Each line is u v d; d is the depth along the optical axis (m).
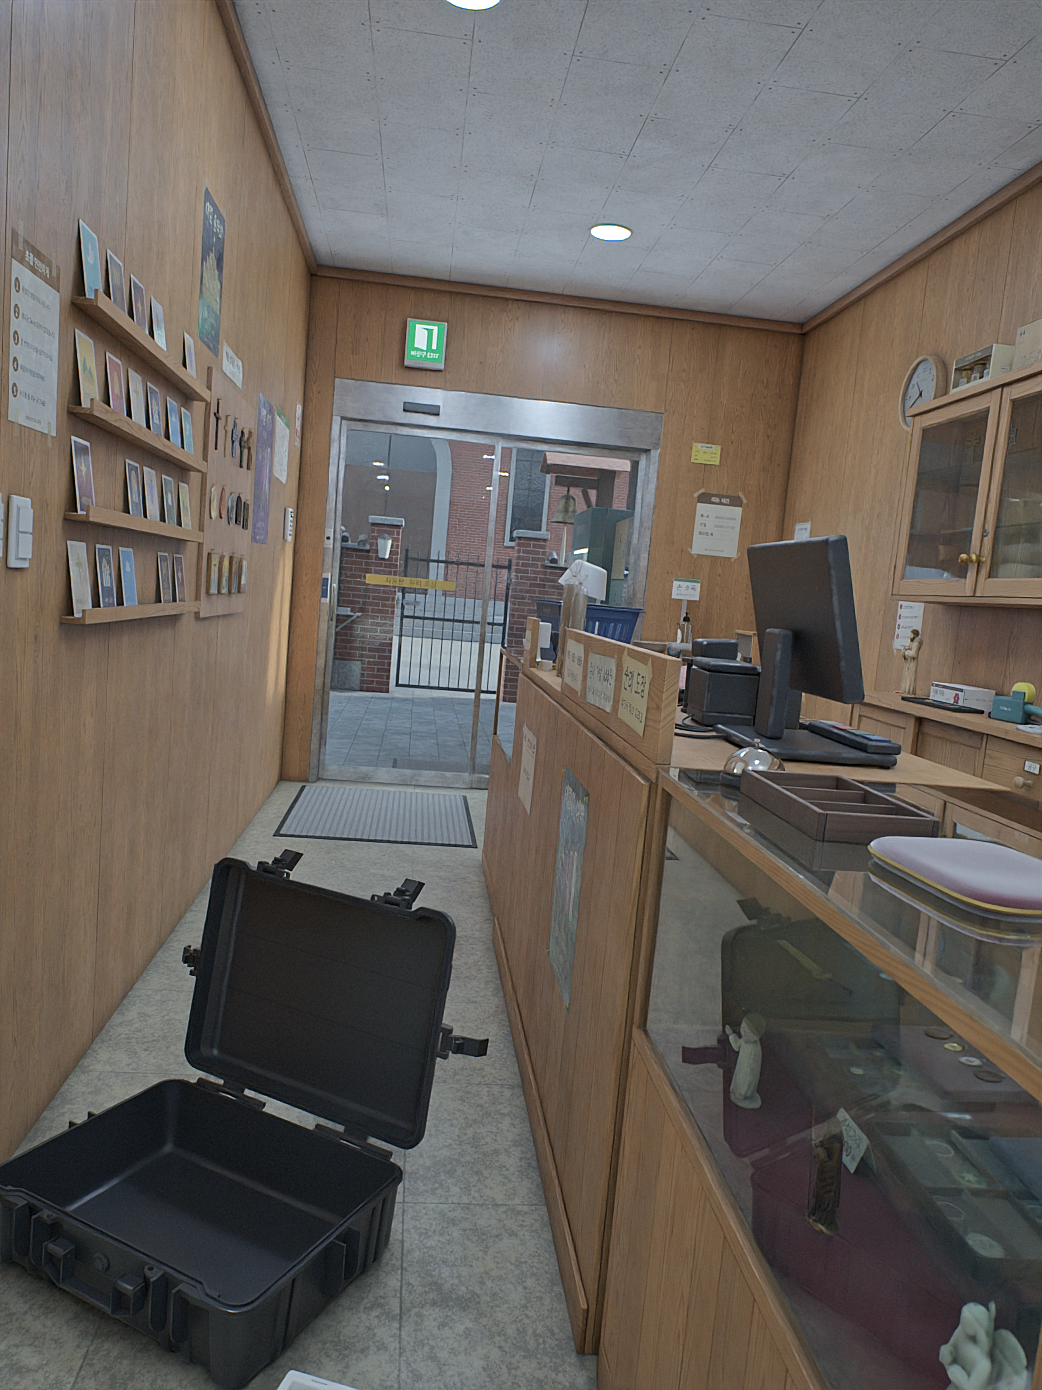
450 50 2.970
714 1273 0.996
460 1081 2.295
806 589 1.523
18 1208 1.509
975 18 2.593
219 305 3.062
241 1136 1.848
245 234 3.380
